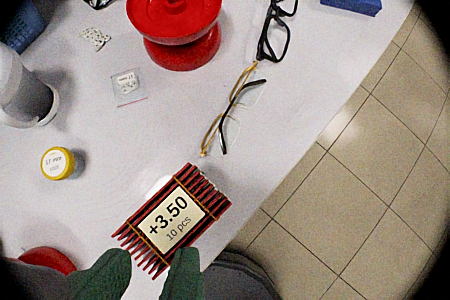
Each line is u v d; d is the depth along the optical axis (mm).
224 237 241
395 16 296
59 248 237
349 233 1036
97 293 70
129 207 246
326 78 275
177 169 254
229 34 286
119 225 243
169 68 271
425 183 1078
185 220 163
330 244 1028
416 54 1222
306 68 277
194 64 266
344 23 291
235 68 277
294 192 1073
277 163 256
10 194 247
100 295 73
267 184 251
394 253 1014
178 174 170
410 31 1254
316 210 1057
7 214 243
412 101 1162
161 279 233
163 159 256
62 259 226
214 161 256
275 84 273
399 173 1088
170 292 67
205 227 162
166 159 256
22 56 283
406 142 1119
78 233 241
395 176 1086
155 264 168
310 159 1101
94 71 276
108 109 267
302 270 1006
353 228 1040
